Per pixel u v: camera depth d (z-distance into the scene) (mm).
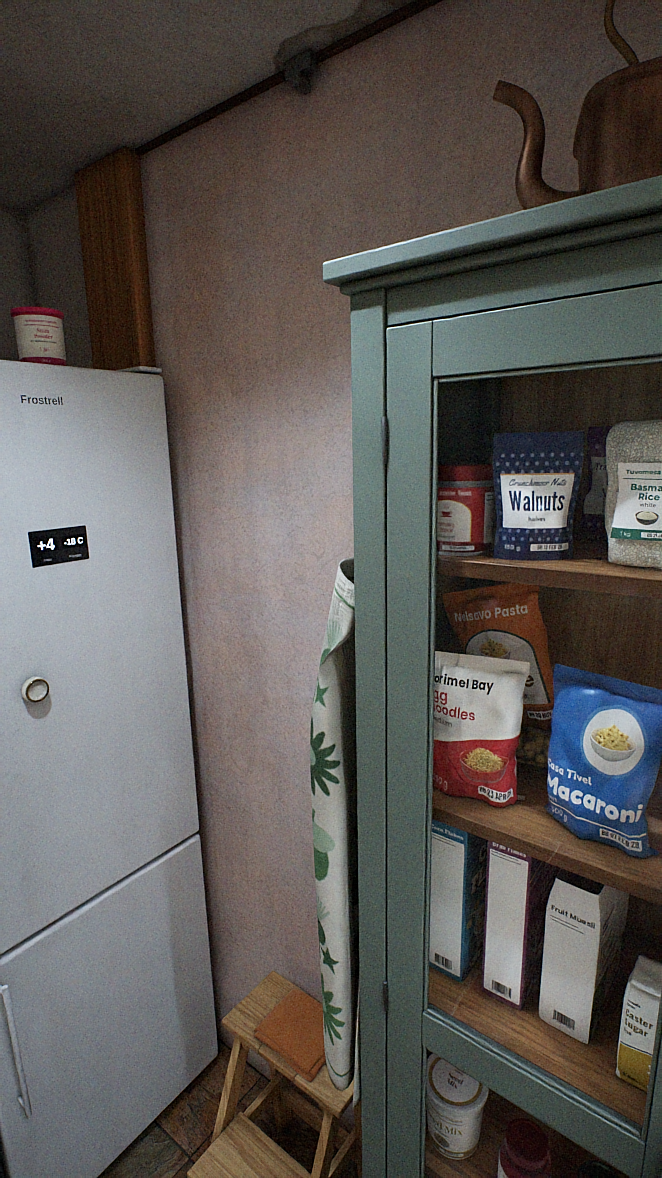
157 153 1347
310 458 1247
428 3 924
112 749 1398
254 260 1238
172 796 1558
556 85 849
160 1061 1635
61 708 1285
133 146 1359
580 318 543
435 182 980
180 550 1565
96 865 1400
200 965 1714
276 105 1135
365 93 1023
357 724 797
